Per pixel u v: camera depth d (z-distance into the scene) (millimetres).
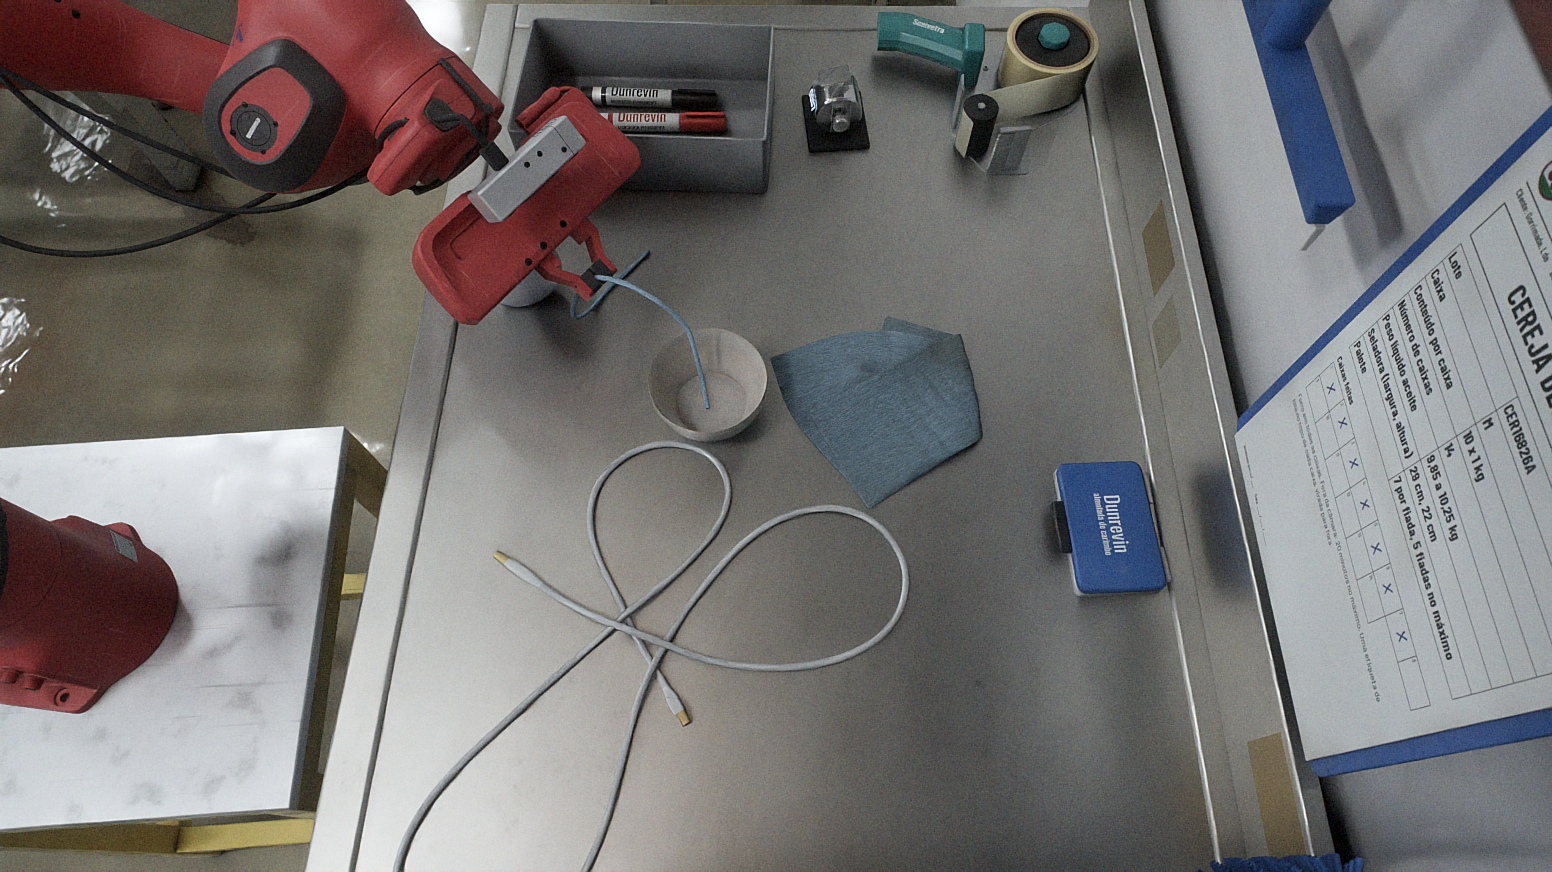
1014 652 719
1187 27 845
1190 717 697
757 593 740
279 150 657
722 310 855
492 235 703
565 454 793
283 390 1727
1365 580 486
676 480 782
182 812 832
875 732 694
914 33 951
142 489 967
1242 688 659
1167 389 794
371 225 1890
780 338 842
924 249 884
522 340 842
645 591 741
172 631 902
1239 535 666
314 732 891
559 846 661
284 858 1385
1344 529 505
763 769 683
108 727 864
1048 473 784
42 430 1693
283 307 1806
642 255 877
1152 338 828
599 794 676
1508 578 390
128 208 1912
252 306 1807
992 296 861
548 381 824
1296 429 553
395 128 638
